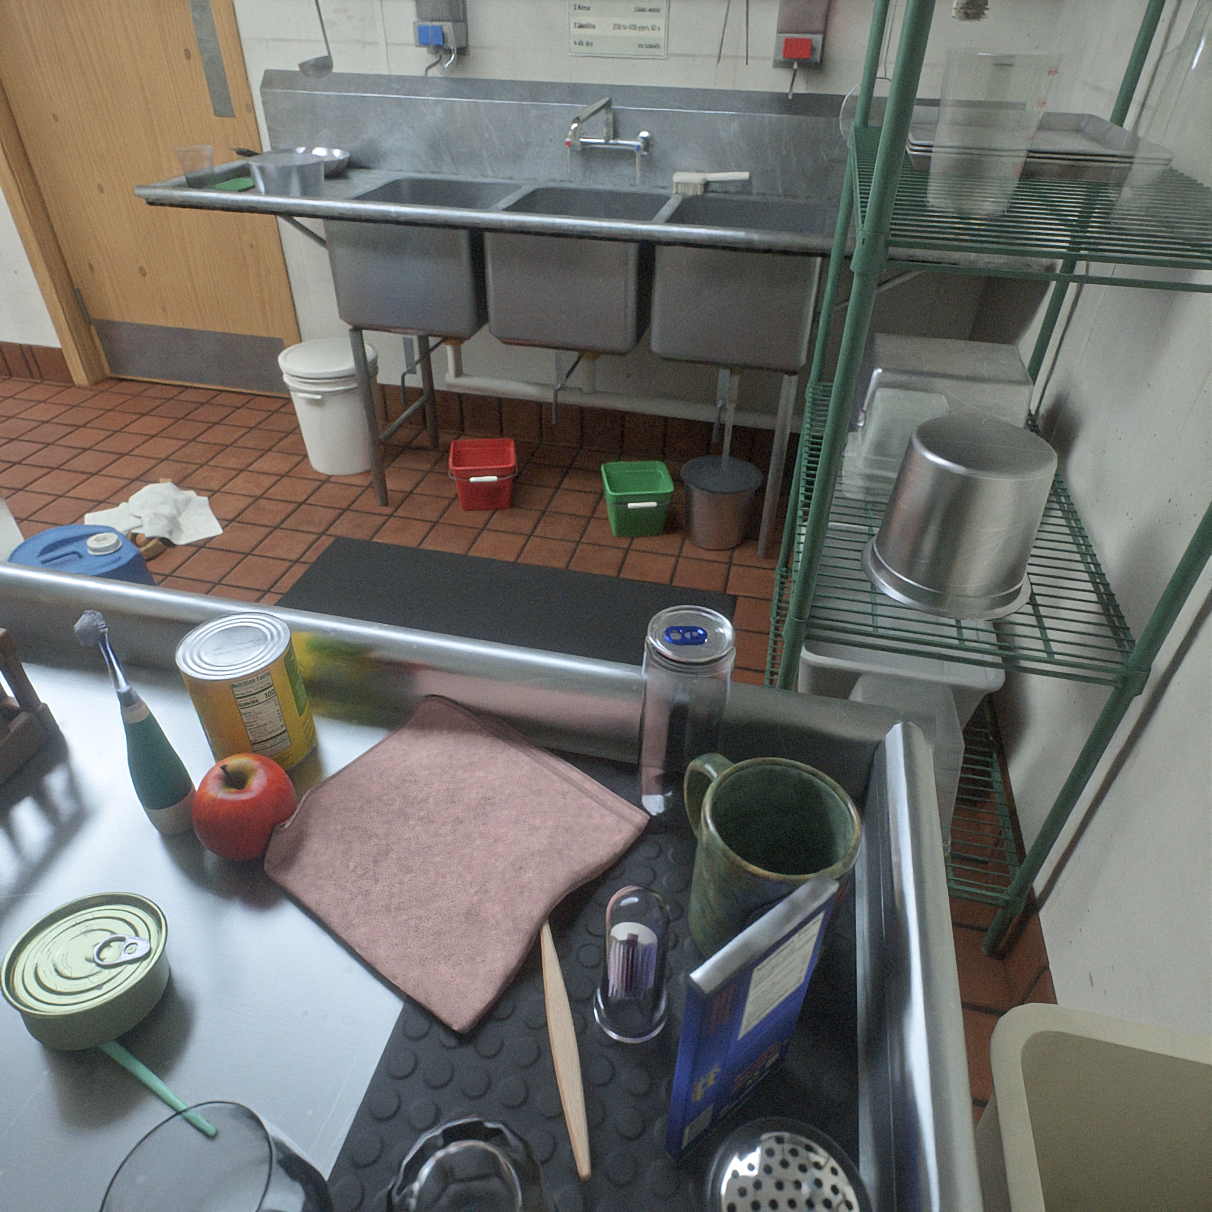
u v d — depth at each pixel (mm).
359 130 2516
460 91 2409
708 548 2471
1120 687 1070
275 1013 479
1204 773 940
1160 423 1179
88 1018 440
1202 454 1051
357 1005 483
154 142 2807
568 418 2971
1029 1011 594
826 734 589
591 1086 448
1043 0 2034
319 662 664
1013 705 1619
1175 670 1036
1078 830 1244
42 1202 403
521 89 2381
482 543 2478
